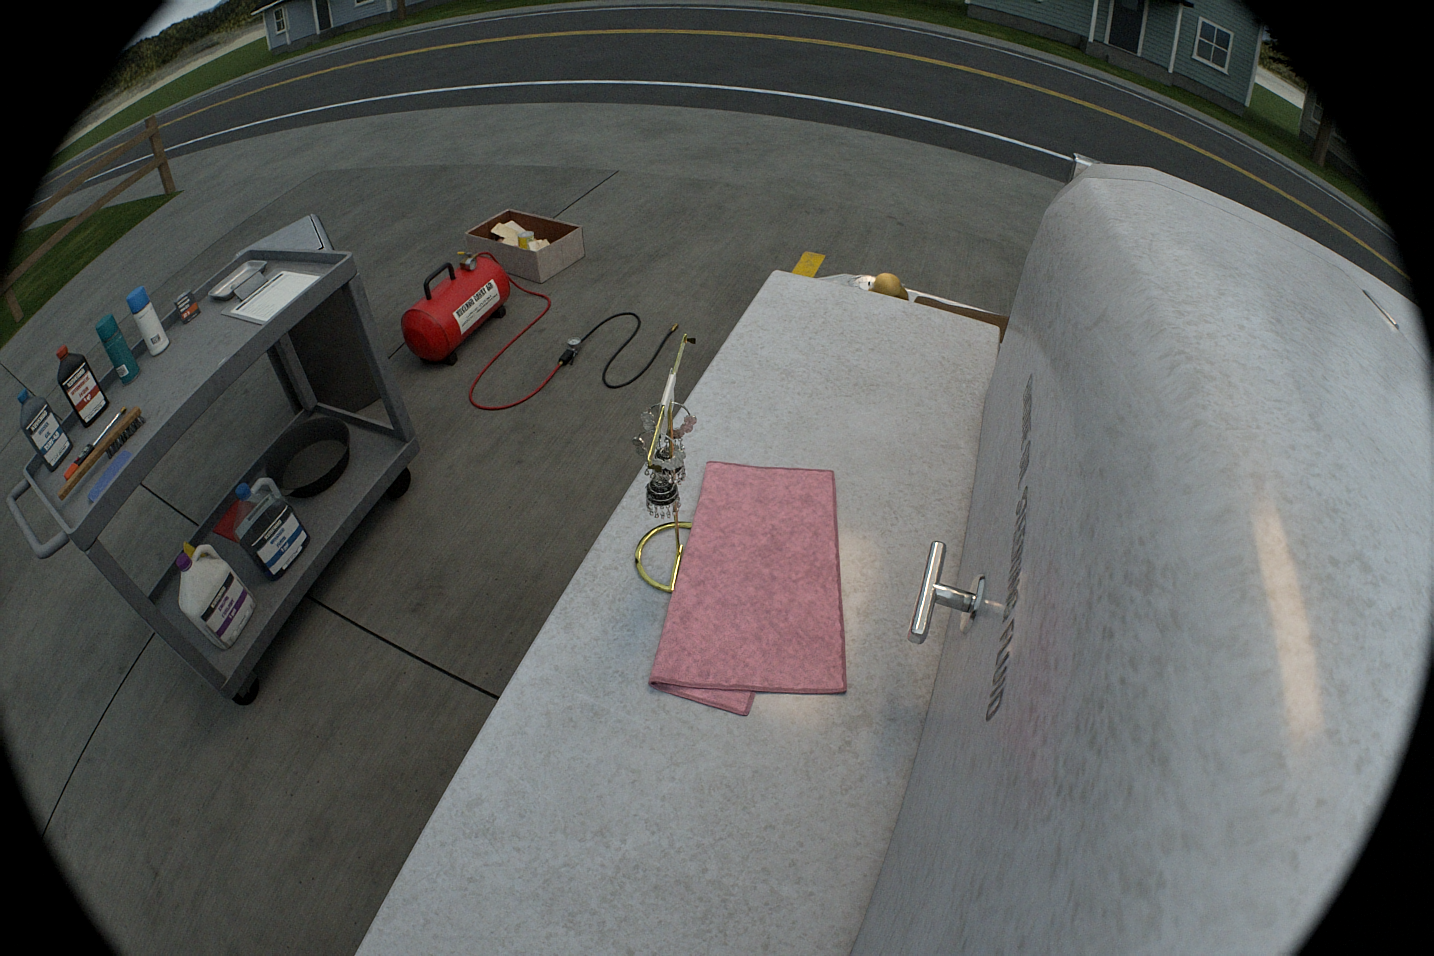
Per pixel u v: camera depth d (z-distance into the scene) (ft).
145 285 11.507
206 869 3.854
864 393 2.551
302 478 6.125
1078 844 0.524
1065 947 0.438
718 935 1.329
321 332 6.592
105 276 12.802
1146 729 0.533
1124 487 0.804
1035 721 0.781
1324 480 0.557
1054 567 0.943
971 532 1.953
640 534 2.111
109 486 3.044
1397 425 0.637
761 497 2.190
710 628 1.876
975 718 1.117
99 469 3.344
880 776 1.588
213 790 4.365
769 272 9.425
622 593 1.969
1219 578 0.557
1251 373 0.756
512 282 8.922
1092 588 0.769
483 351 8.267
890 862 1.343
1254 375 0.750
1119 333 1.046
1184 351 0.847
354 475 6.155
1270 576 0.504
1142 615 0.638
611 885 1.412
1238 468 0.630
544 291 9.190
